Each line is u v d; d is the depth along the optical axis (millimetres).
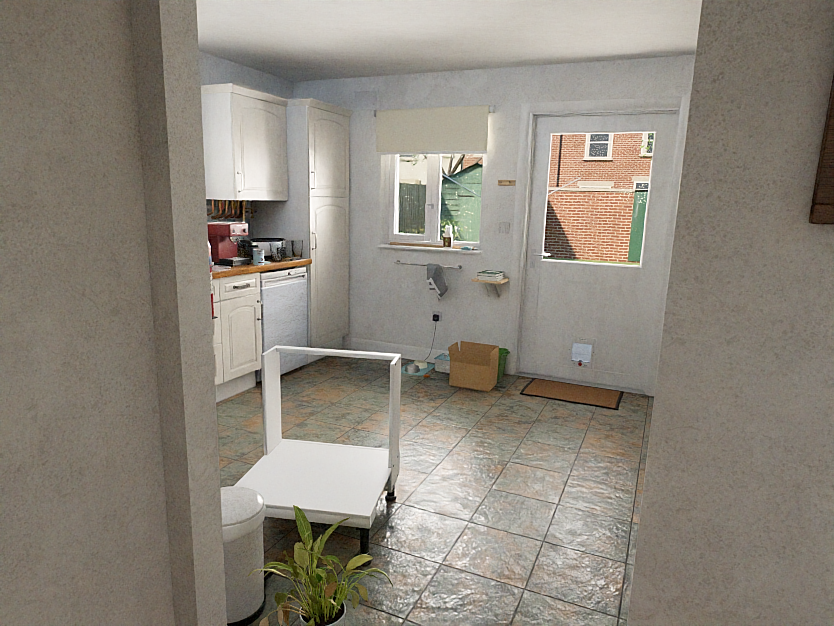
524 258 4512
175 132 1326
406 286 4929
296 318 4459
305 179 4430
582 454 3211
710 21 841
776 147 836
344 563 2192
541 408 3914
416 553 2268
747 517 943
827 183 800
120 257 1330
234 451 3121
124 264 1342
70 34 1167
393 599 2003
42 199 1151
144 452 1455
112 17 1246
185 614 1592
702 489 964
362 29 3409
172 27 1286
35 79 1114
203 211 1431
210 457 1551
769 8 810
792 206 841
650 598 1036
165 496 1536
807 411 880
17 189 1106
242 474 2867
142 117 1328
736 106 847
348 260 5084
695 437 954
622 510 2633
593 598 2038
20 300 1134
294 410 3745
